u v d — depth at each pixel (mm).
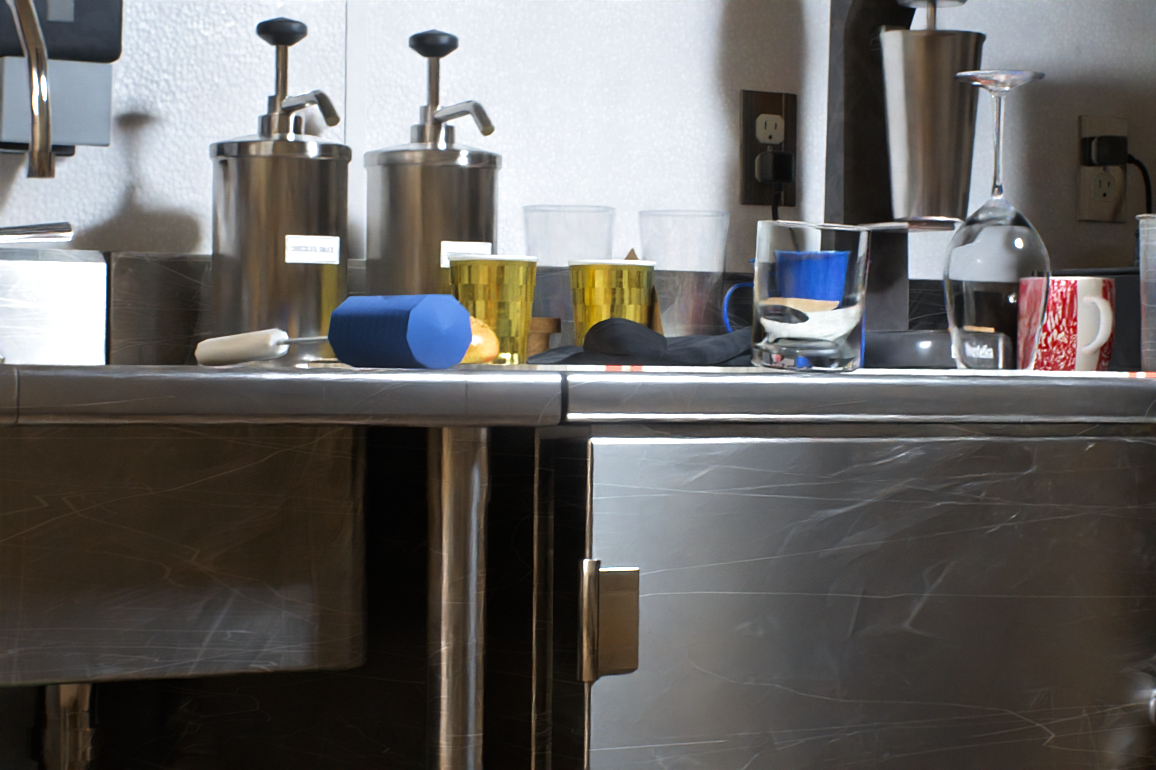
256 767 2416
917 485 2190
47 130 2187
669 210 3018
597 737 2041
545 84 2937
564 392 2051
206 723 2489
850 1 2940
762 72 3079
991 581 2229
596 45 2969
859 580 2162
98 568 1971
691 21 3031
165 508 1997
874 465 2168
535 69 2931
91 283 2633
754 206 3075
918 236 3192
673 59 3019
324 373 1947
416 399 1982
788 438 2130
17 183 2642
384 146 2841
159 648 1996
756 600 2112
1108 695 2293
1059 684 2266
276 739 2388
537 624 2082
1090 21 3322
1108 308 2818
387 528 2247
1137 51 3360
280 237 2567
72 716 2132
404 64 2852
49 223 2453
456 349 2108
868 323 2953
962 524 2213
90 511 1968
